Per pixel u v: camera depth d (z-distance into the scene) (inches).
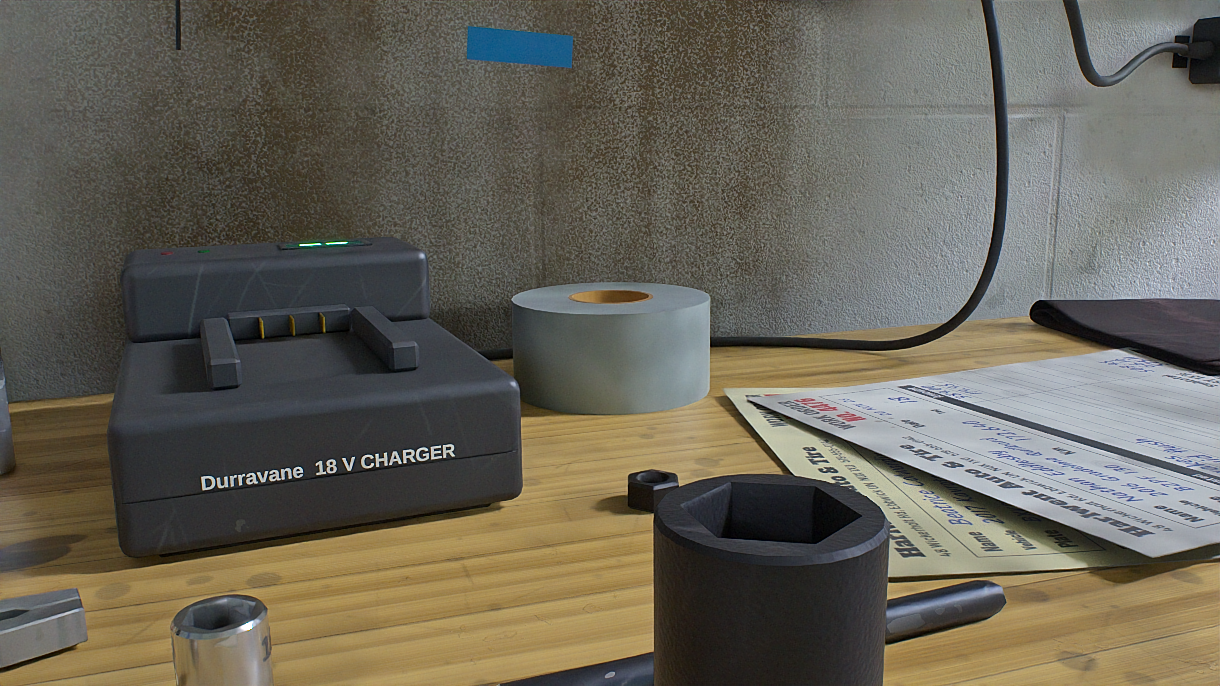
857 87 27.40
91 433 18.05
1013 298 30.37
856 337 25.42
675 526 5.50
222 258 16.79
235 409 12.50
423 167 24.10
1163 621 10.80
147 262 16.38
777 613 5.14
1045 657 10.10
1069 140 29.97
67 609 10.37
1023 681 9.67
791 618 5.14
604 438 17.40
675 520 5.59
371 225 23.96
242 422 12.48
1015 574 11.97
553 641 10.54
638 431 17.78
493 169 24.64
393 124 23.69
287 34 22.60
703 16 25.64
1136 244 31.52
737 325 27.56
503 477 13.95
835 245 28.08
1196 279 32.58
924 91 28.09
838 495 5.93
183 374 14.20
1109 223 31.02
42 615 10.25
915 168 28.45
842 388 20.02
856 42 27.15
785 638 5.17
